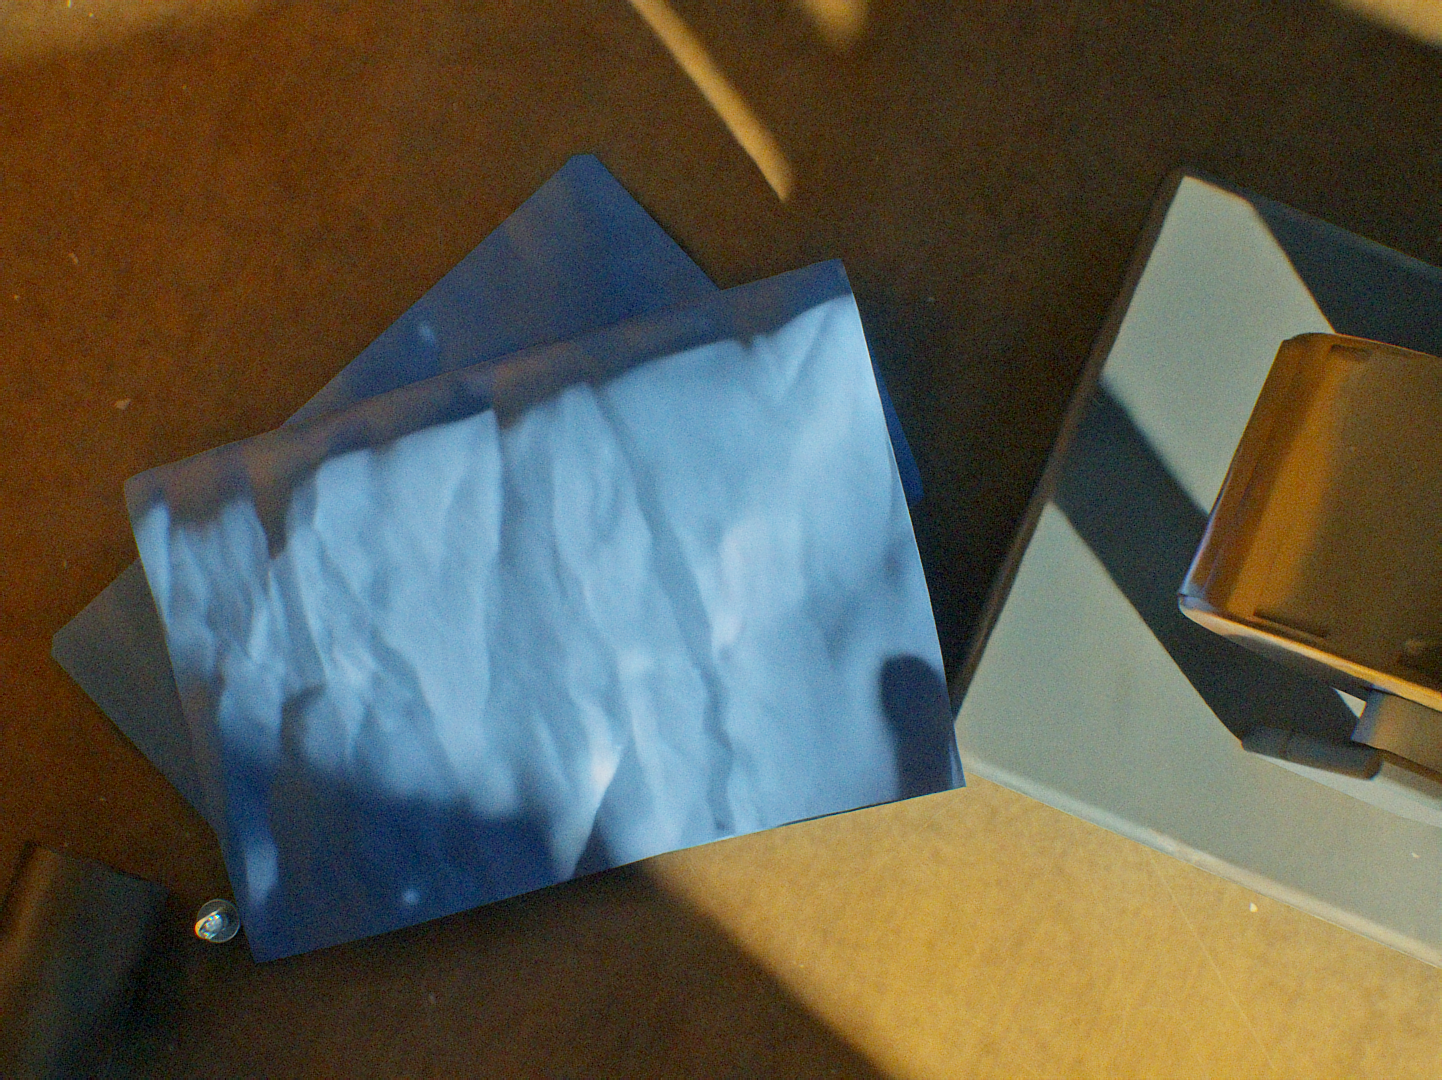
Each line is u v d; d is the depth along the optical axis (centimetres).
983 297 78.7
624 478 76.4
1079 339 78.7
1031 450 78.6
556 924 78.4
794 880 78.5
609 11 78.8
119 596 78.3
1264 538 61.2
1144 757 76.4
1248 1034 78.5
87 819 78.4
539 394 76.3
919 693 76.6
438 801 76.9
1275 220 76.6
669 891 78.5
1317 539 60.1
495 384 76.4
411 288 78.6
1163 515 76.5
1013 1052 78.4
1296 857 76.4
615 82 78.7
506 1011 78.4
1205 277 76.6
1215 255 76.6
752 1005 78.4
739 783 77.6
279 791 76.7
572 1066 78.4
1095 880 78.5
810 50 78.8
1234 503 62.5
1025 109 78.8
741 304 76.6
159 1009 78.4
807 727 77.2
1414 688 58.7
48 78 78.7
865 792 77.1
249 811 76.7
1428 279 76.6
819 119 78.7
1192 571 63.0
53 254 78.6
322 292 78.6
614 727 77.1
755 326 76.4
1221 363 76.6
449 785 76.9
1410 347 76.6
